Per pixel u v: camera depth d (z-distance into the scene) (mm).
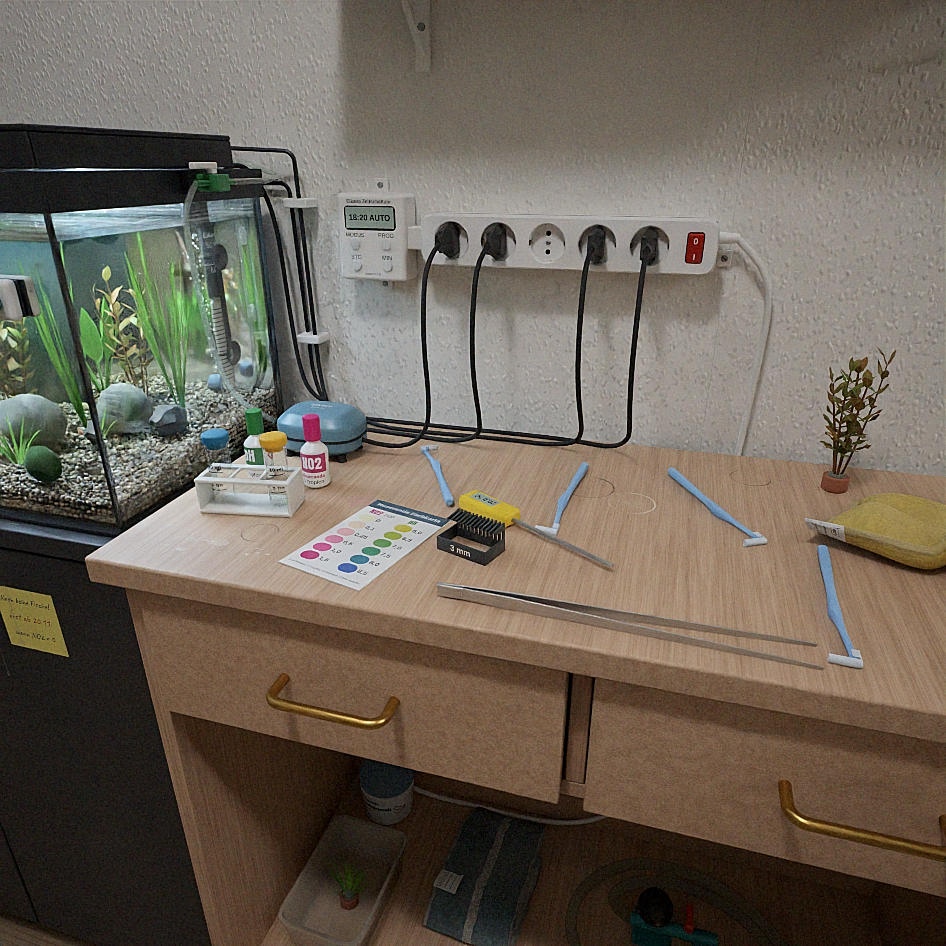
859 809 477
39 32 842
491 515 630
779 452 789
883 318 707
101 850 863
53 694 760
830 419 760
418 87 745
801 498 686
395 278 796
